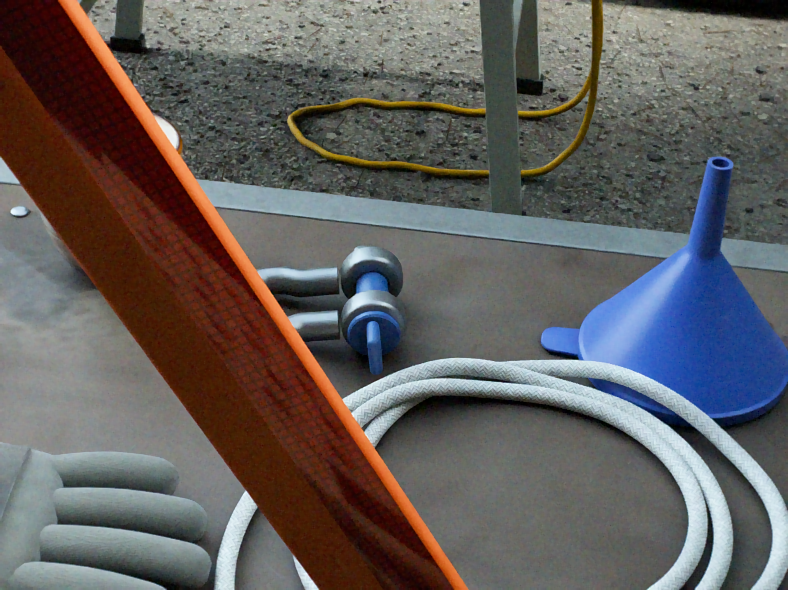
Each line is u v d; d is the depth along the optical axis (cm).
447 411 79.6
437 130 229.0
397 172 218.7
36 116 37.9
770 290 89.7
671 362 79.0
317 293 85.7
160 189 38.8
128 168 38.5
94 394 79.5
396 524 44.6
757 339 80.2
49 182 39.0
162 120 87.3
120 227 39.6
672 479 76.0
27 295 86.3
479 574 70.2
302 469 43.7
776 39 259.1
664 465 76.8
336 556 45.7
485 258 91.2
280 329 41.0
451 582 45.8
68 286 87.2
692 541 71.2
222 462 75.7
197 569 67.6
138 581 66.2
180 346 41.7
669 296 79.4
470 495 74.5
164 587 68.7
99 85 37.2
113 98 37.4
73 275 88.1
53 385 80.0
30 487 69.7
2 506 68.0
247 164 218.8
